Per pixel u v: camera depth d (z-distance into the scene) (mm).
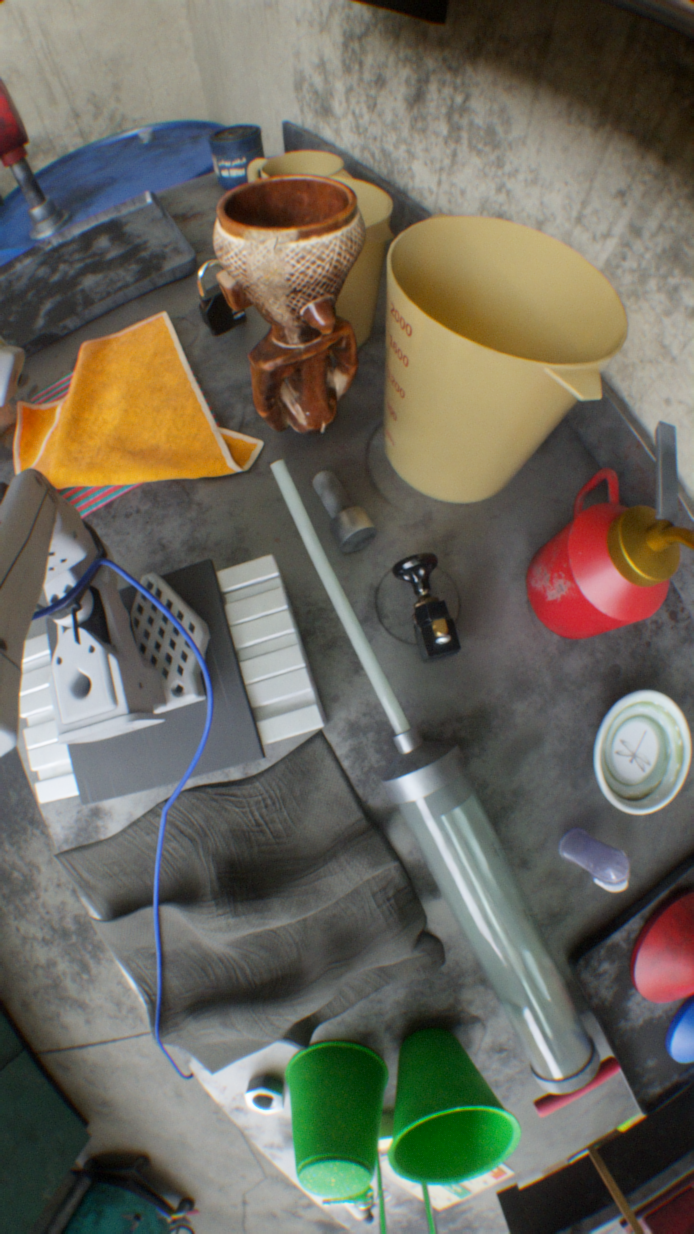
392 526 337
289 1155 216
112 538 334
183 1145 828
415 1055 220
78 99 483
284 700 275
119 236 432
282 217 198
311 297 202
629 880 277
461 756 264
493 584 328
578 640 319
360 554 332
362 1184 137
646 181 174
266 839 285
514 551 334
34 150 544
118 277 408
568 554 255
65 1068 884
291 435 355
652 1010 244
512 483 347
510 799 293
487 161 271
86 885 273
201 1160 812
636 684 312
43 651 273
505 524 339
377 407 362
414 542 335
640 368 285
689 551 298
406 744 269
